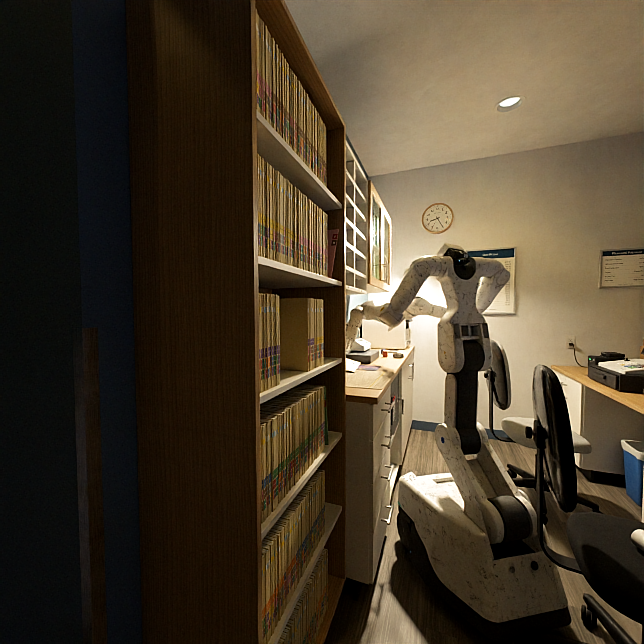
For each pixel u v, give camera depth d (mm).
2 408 804
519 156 2876
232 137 663
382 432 1505
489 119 2391
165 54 721
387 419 1652
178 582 767
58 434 722
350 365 1928
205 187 693
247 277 662
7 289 776
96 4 699
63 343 703
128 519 784
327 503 1347
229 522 704
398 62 1842
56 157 688
